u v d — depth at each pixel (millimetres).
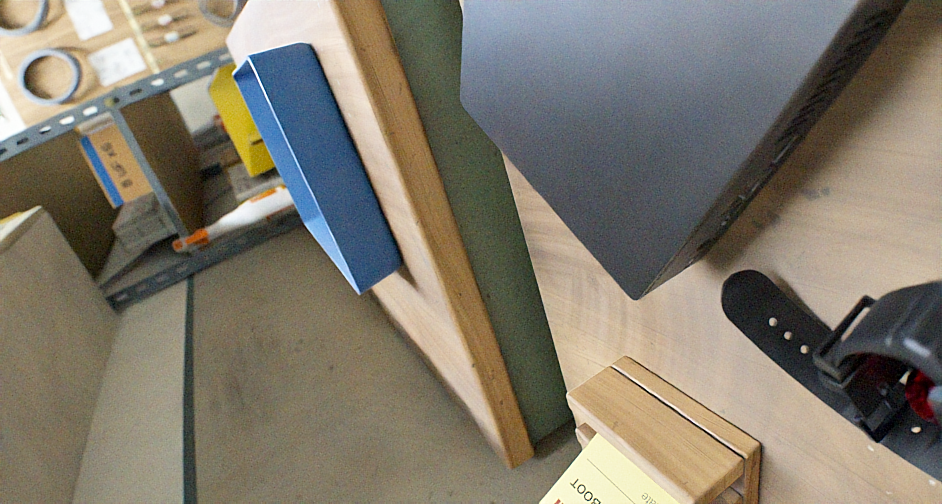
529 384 441
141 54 3151
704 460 217
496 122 217
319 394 649
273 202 1010
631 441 238
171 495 557
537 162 202
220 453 601
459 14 313
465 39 206
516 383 434
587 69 151
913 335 89
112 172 1070
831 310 155
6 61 2789
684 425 237
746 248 177
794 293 166
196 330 919
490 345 392
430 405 573
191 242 969
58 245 936
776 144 122
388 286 572
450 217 341
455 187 349
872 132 120
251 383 716
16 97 2879
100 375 853
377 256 404
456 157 343
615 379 276
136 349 924
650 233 161
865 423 131
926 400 119
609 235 182
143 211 1306
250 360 771
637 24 126
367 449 541
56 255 906
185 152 1976
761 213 164
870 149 122
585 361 345
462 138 340
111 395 799
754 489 228
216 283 1093
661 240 158
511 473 463
